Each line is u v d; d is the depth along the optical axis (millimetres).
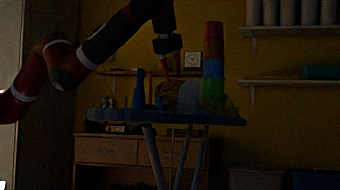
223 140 3472
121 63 3729
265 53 3434
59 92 3565
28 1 3143
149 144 1358
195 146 3086
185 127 3555
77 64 1554
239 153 3434
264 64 3430
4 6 3142
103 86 3757
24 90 1800
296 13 3315
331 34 3287
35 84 1788
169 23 1604
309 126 3317
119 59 3736
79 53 1549
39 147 3308
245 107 3446
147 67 3669
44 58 1670
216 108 1696
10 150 3054
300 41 3374
